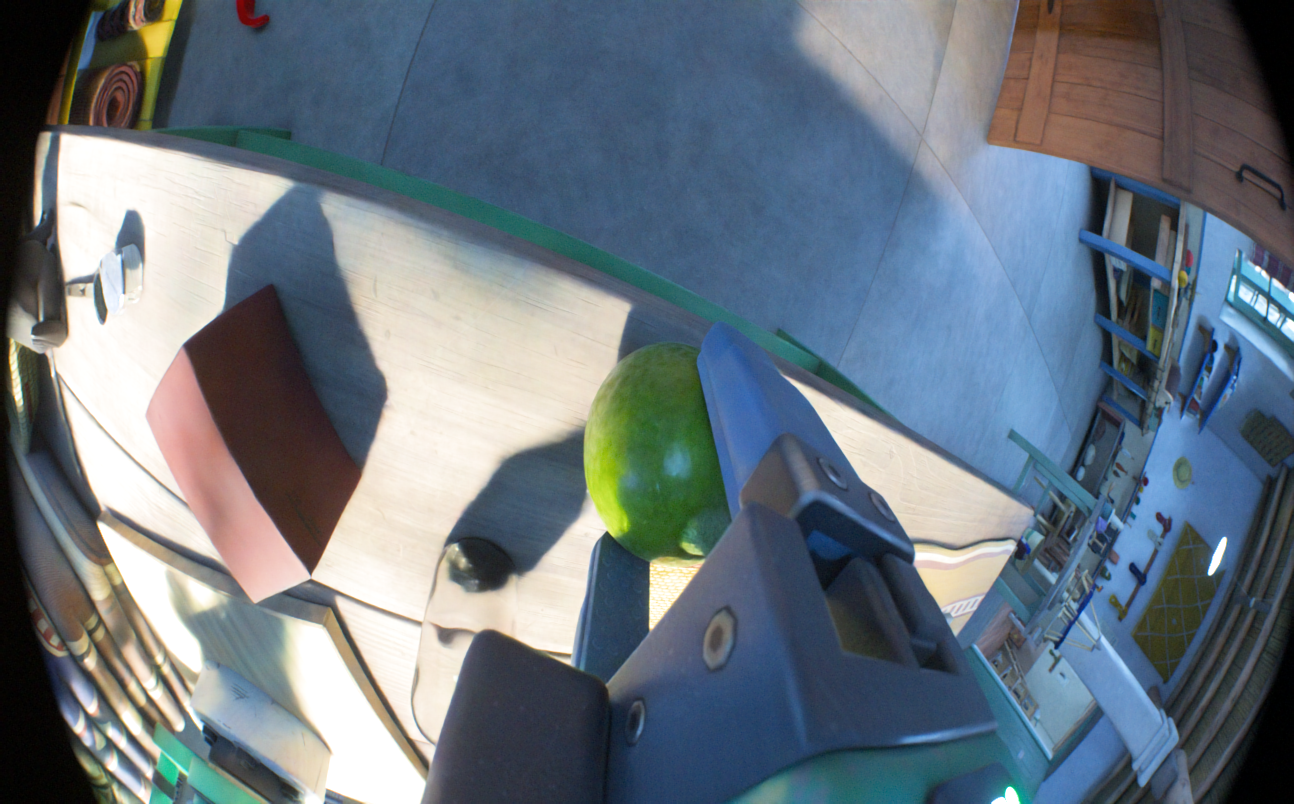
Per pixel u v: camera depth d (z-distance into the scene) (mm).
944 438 1419
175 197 54
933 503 240
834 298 1002
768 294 947
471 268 112
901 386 1208
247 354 73
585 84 668
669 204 807
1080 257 1392
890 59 770
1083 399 2180
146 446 72
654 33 655
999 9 730
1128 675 825
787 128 798
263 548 72
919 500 231
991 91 862
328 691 147
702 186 809
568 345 131
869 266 994
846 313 1031
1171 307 732
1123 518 2049
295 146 386
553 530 158
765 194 849
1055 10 536
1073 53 517
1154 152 298
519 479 145
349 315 104
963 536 289
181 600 92
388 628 157
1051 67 613
